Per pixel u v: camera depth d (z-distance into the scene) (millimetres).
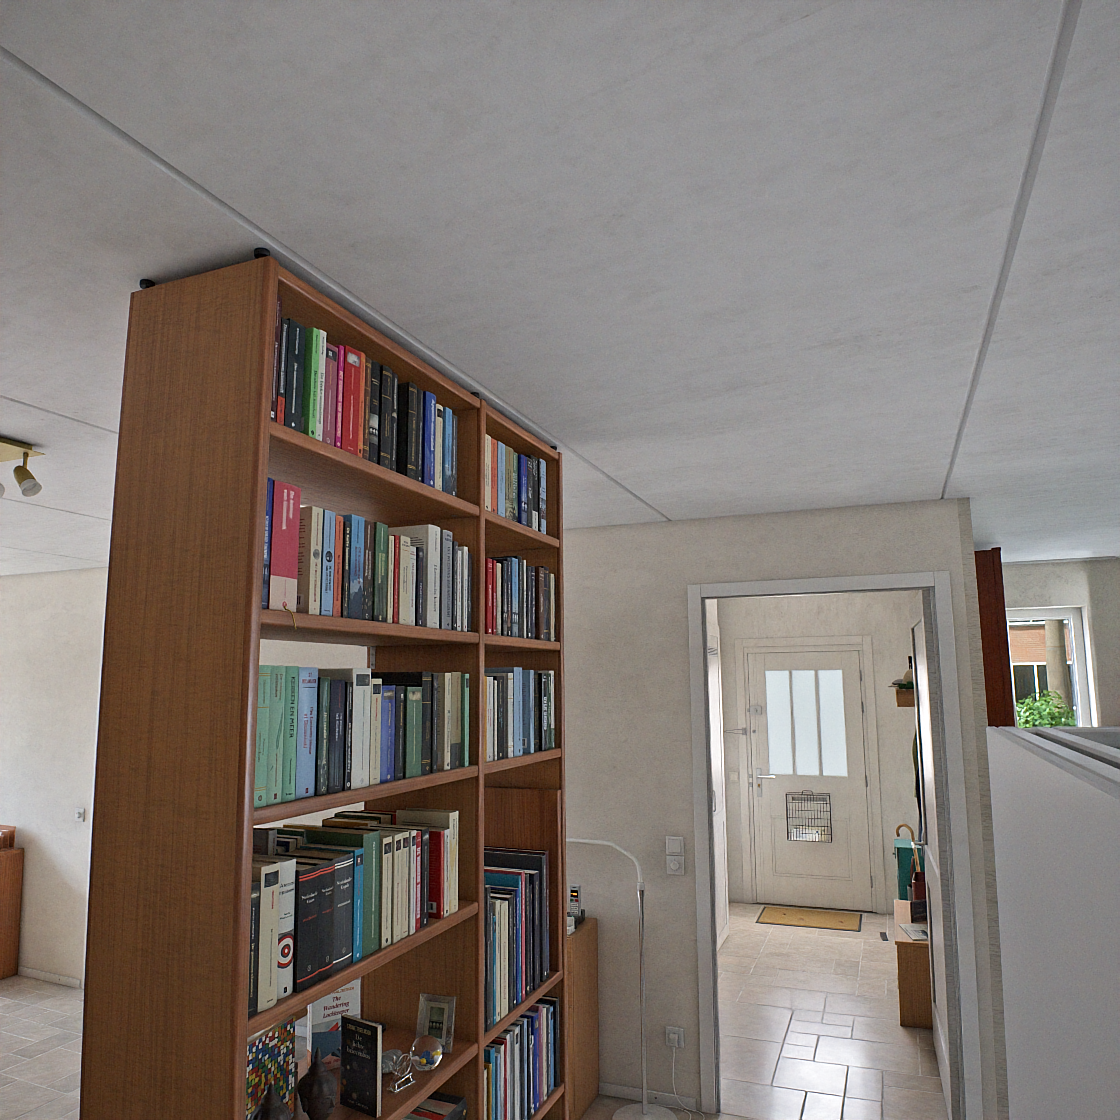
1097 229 1390
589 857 3907
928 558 3527
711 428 2524
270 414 1411
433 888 1856
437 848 1866
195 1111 1248
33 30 939
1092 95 1061
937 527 3531
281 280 1468
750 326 1794
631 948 3772
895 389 2187
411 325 1777
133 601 1440
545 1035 2321
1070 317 1740
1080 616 5532
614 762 3925
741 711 7205
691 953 3669
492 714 2157
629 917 3796
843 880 6716
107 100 1063
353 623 1601
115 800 1394
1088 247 1451
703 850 3702
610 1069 3730
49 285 1565
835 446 2725
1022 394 2223
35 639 5565
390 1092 1693
